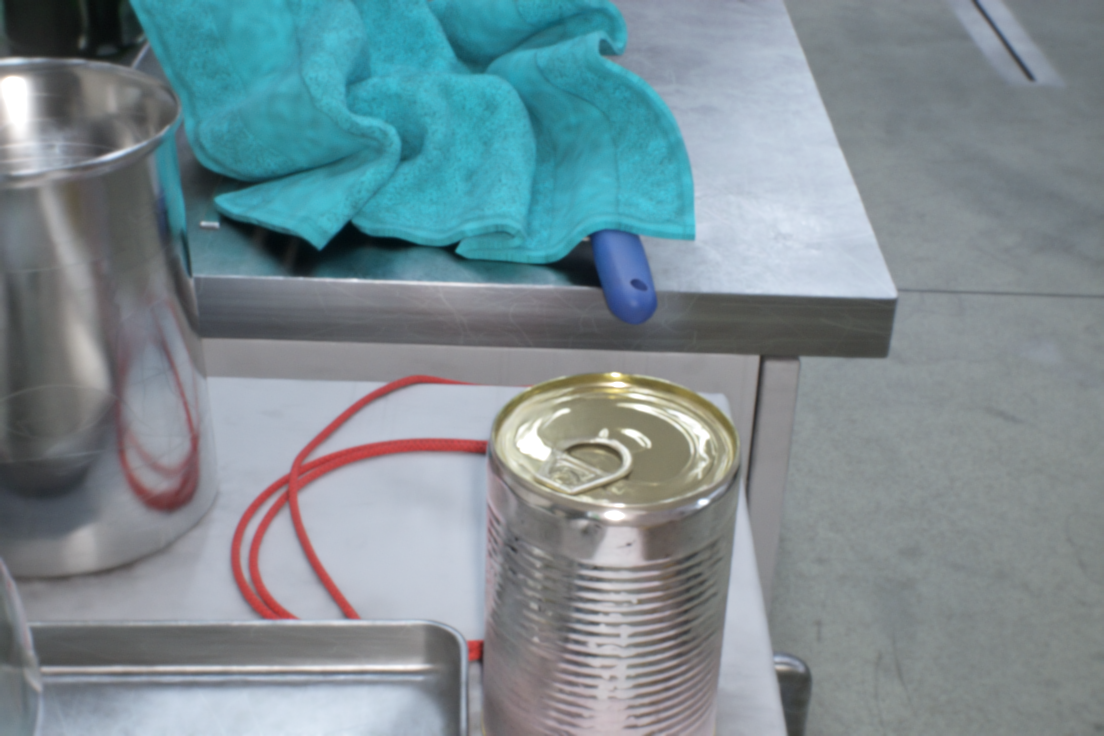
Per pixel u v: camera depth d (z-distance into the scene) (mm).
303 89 768
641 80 781
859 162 3238
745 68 997
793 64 1006
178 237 566
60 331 536
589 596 454
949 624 1972
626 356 750
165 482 586
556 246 752
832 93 3579
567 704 475
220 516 618
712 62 1005
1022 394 2460
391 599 578
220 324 743
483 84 798
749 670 551
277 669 536
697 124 912
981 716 1830
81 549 575
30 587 577
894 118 3457
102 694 525
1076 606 2011
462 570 594
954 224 2993
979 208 3060
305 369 754
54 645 529
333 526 615
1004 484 2244
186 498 598
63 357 541
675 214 748
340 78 775
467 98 796
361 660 537
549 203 798
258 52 818
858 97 3562
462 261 752
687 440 476
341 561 596
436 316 740
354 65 796
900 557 2088
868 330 742
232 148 800
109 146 606
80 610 567
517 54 838
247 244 760
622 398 495
